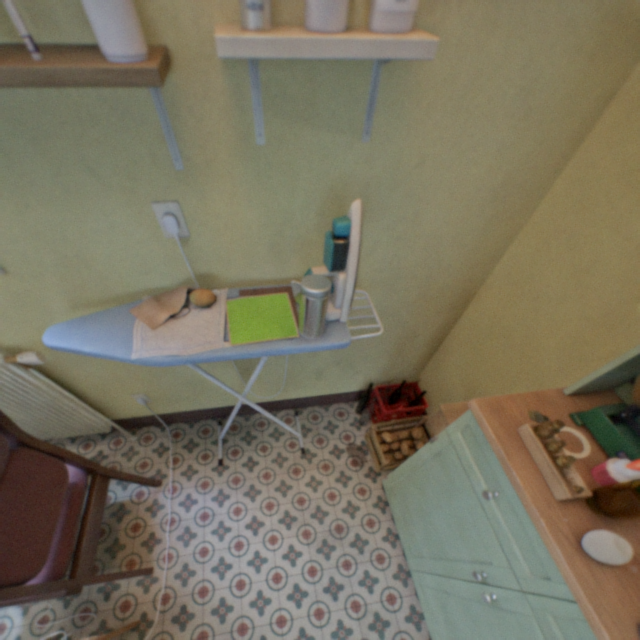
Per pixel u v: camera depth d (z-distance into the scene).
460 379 1.195
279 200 0.657
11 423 0.713
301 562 1.241
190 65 0.460
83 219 0.630
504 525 0.601
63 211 0.610
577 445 0.573
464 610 0.804
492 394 1.030
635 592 0.442
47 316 0.837
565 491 0.495
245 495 1.385
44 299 0.787
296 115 0.533
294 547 1.271
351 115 0.545
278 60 0.470
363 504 1.378
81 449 1.486
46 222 0.624
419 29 0.464
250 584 1.193
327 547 1.275
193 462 1.466
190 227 0.679
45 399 1.058
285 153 0.581
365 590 1.193
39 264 0.701
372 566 1.240
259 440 1.541
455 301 1.054
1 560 0.671
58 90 0.461
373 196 0.682
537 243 0.788
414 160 0.628
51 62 0.357
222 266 0.782
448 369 1.267
